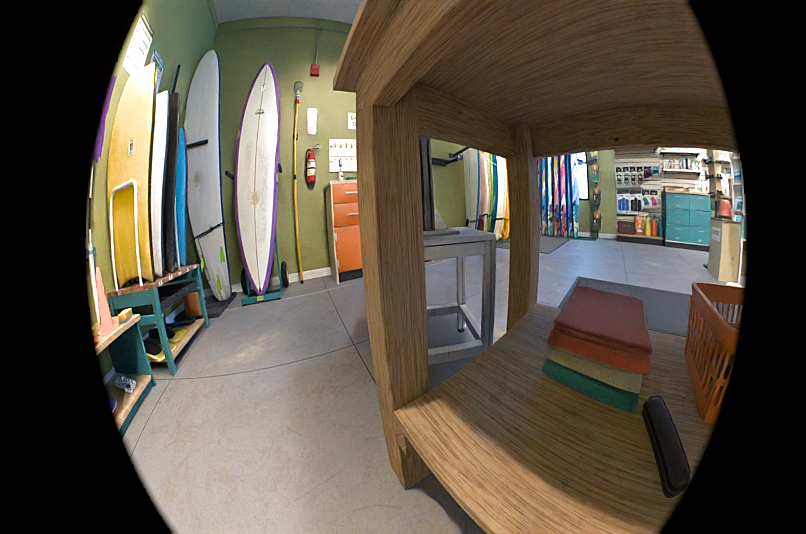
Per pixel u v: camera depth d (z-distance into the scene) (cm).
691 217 102.7
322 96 226.2
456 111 44.0
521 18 18.9
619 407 17.3
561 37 19.4
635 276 116.0
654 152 178.5
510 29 21.5
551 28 18.6
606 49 16.6
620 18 9.7
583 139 42.4
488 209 362.8
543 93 37.0
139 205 29.3
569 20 15.6
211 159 122.9
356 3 197.6
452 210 367.6
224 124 152.4
